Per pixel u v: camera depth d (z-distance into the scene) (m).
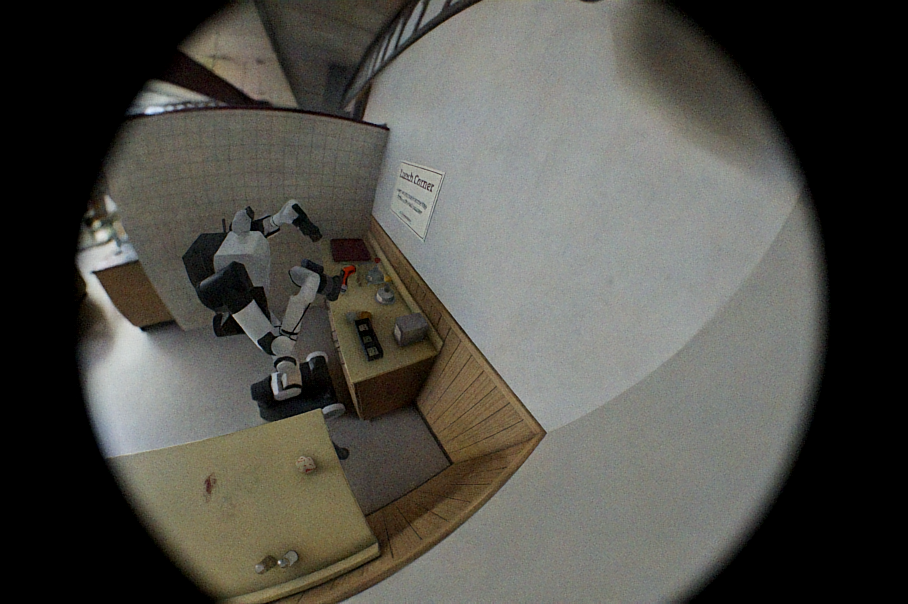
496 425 0.797
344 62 1.851
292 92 3.210
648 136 0.222
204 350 1.001
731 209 0.134
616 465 0.191
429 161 0.870
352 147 1.167
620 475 0.166
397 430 1.374
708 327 0.203
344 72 2.132
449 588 0.121
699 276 0.220
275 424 0.470
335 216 1.504
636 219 0.310
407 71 0.872
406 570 0.191
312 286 0.572
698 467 0.073
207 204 0.702
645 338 0.335
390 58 0.987
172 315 0.853
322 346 1.676
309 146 0.970
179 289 0.797
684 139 0.163
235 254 0.402
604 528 0.106
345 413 1.316
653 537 0.055
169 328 0.853
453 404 1.062
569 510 0.176
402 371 0.992
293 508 0.307
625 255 0.350
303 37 0.919
